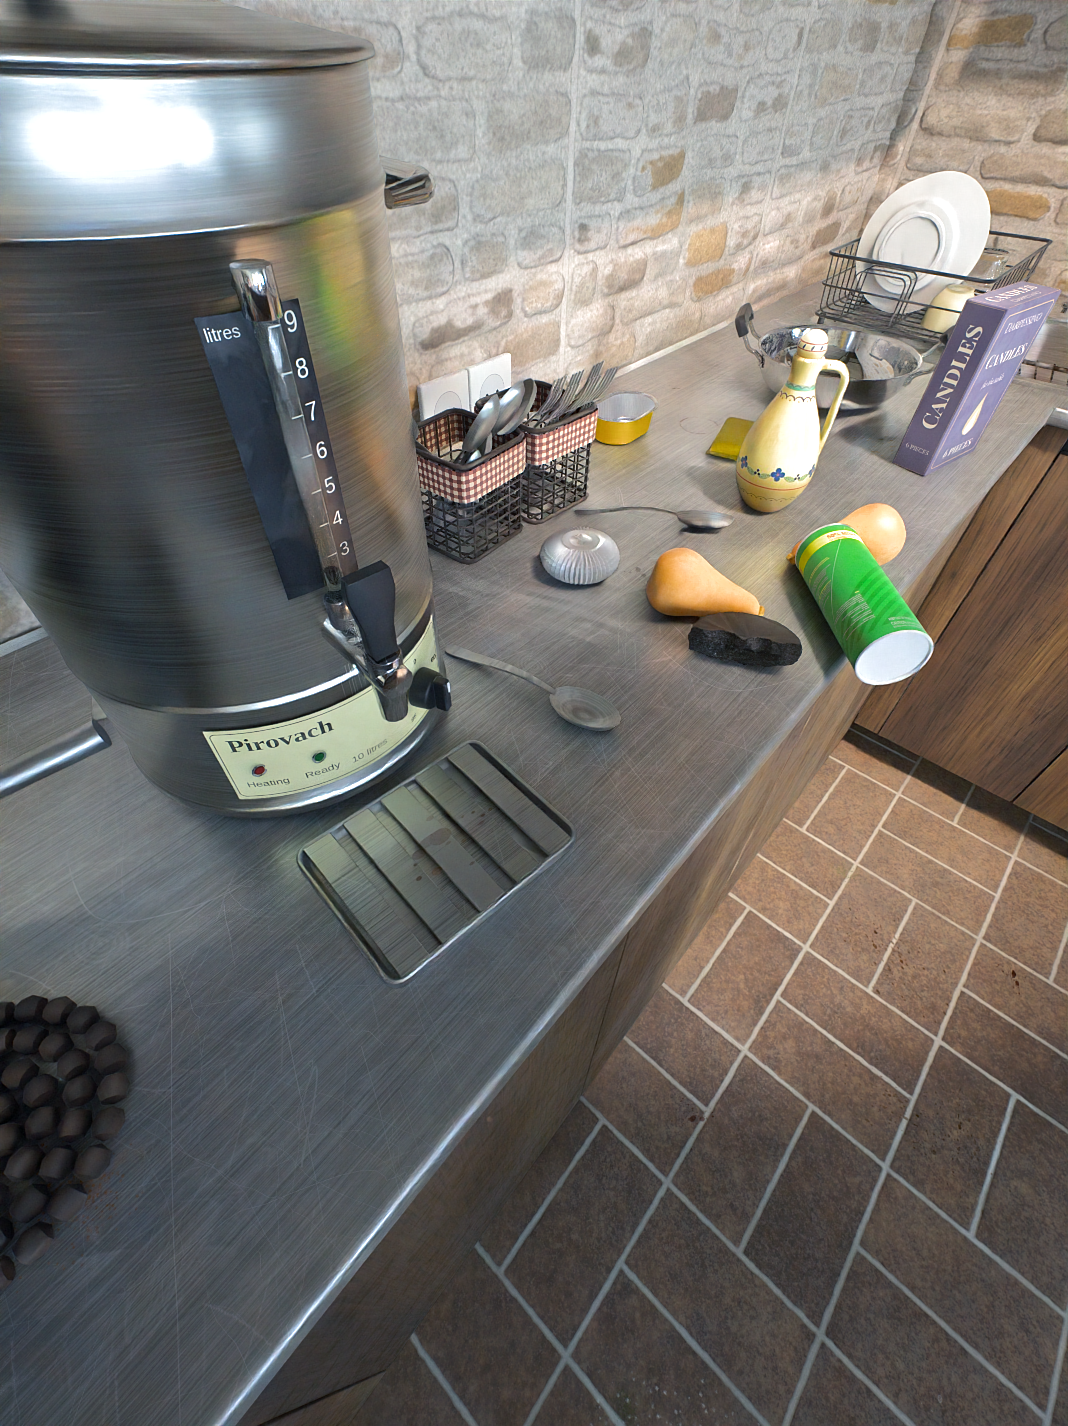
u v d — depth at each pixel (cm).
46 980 41.3
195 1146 35.5
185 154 23.3
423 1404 91.2
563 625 66.3
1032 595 124.4
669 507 82.8
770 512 82.4
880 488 87.1
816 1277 101.0
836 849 152.4
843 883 146.5
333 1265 32.3
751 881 146.2
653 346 117.8
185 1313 31.1
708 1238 103.7
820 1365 94.7
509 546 76.0
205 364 27.3
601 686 60.3
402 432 38.8
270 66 23.5
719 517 76.2
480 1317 97.1
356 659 37.1
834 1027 125.5
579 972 42.2
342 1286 33.2
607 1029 87.3
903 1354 95.8
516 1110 61.6
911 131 145.2
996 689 138.5
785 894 144.3
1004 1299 100.1
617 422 91.4
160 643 36.1
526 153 78.8
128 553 31.9
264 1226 33.3
